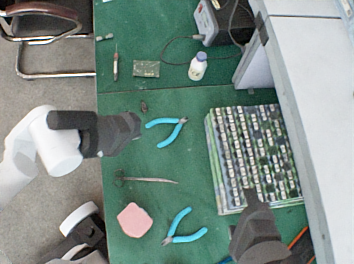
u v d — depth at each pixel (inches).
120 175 36.98
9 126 70.18
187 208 36.13
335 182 25.68
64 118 22.75
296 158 28.69
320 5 32.56
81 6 62.55
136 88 41.42
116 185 36.54
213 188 37.68
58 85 74.99
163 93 41.15
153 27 45.03
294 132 28.68
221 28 41.51
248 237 21.92
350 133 27.47
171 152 38.61
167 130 39.50
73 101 74.03
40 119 23.72
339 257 23.54
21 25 60.05
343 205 25.07
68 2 62.93
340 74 29.59
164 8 46.46
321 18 31.87
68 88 75.01
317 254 25.92
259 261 19.45
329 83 29.04
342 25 31.96
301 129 27.38
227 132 37.65
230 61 44.47
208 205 36.93
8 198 25.18
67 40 79.53
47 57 77.26
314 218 26.26
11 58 76.13
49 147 23.03
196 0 47.70
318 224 25.68
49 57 77.32
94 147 26.20
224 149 37.51
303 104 27.88
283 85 29.86
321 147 26.64
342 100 28.57
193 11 46.86
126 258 33.92
